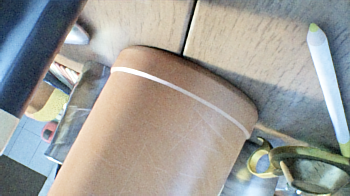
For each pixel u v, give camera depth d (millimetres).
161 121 358
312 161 417
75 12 274
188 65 365
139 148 354
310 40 221
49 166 7062
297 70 287
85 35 411
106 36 415
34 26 252
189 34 318
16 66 250
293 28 238
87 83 528
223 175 387
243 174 534
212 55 334
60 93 883
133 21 343
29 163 7051
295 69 287
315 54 230
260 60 300
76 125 519
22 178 7018
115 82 387
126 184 349
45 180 7035
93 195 350
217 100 365
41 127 7150
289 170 434
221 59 333
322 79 255
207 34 300
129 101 367
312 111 346
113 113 370
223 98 367
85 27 419
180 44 345
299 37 244
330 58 239
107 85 397
